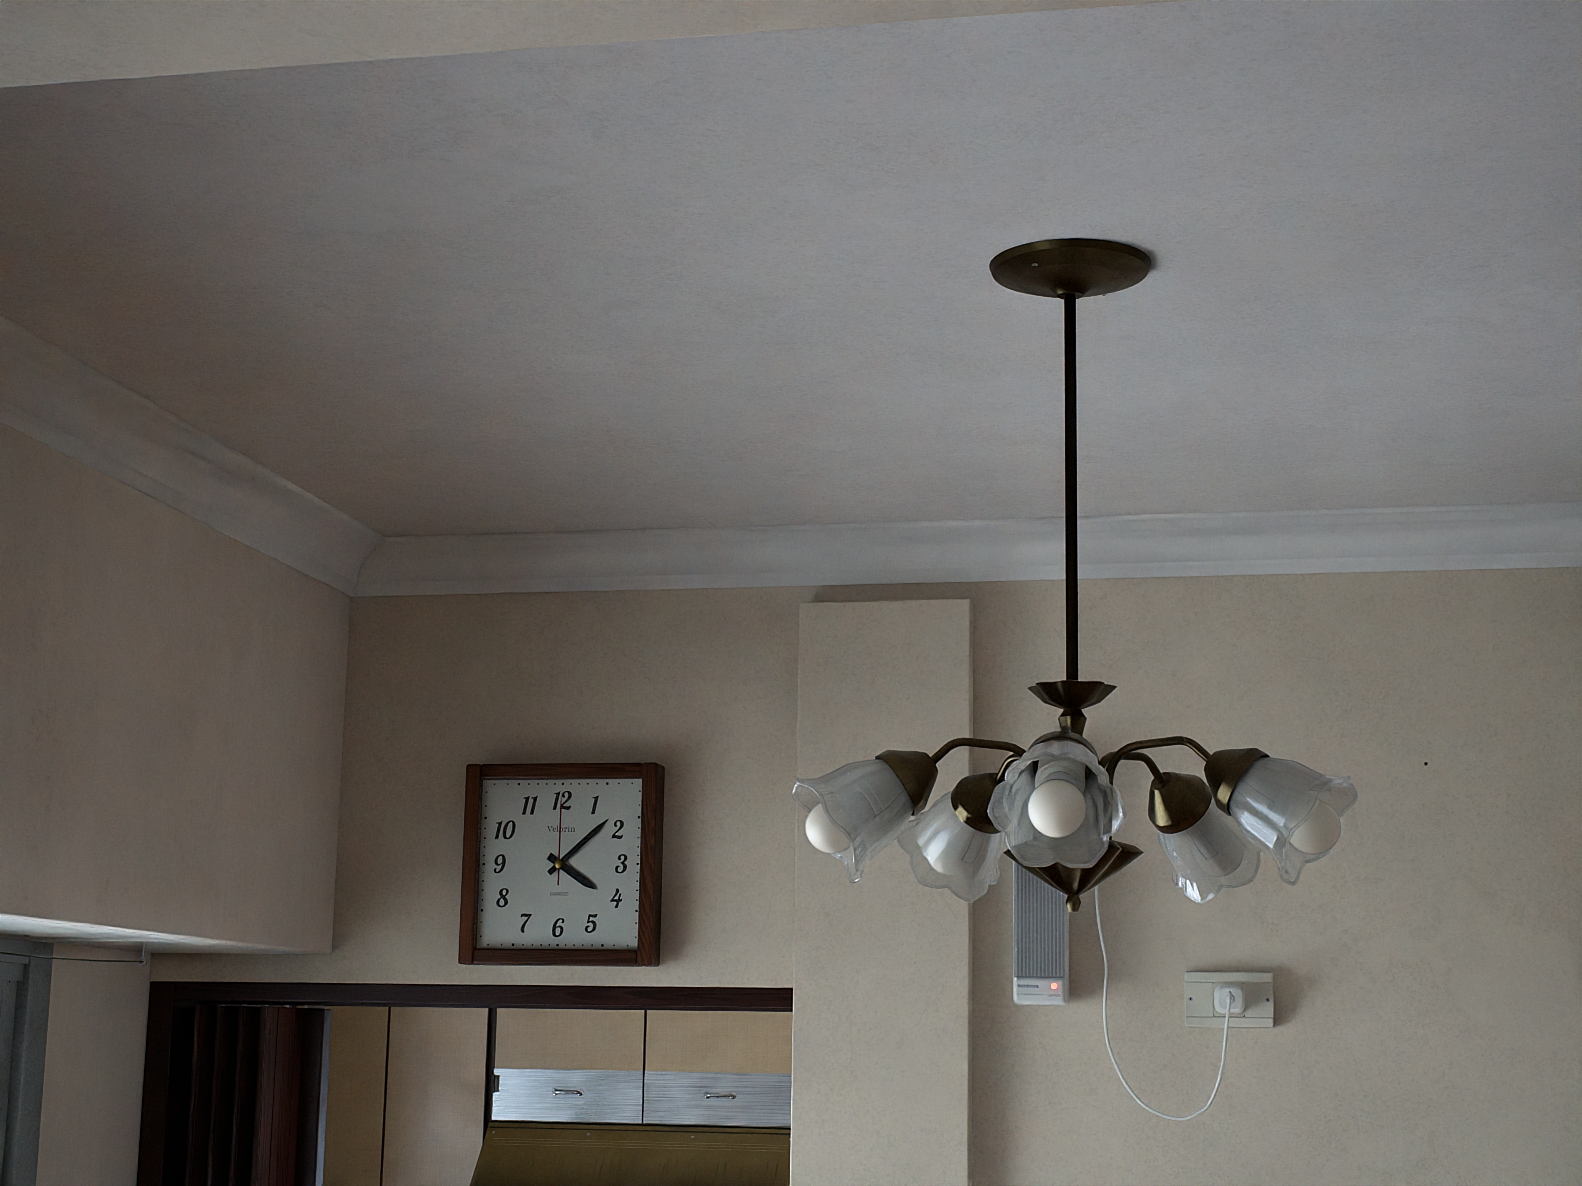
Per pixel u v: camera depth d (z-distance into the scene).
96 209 2.135
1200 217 2.108
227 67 1.351
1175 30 1.730
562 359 2.568
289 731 3.311
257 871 3.199
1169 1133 3.153
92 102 1.895
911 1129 3.188
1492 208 2.074
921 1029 3.210
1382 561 3.229
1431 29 1.721
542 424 2.831
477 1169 5.910
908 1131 3.188
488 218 2.141
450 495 3.196
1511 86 1.818
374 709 3.496
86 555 2.767
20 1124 3.119
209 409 2.791
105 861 2.794
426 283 2.324
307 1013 3.538
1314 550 3.244
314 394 2.720
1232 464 2.962
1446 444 2.851
